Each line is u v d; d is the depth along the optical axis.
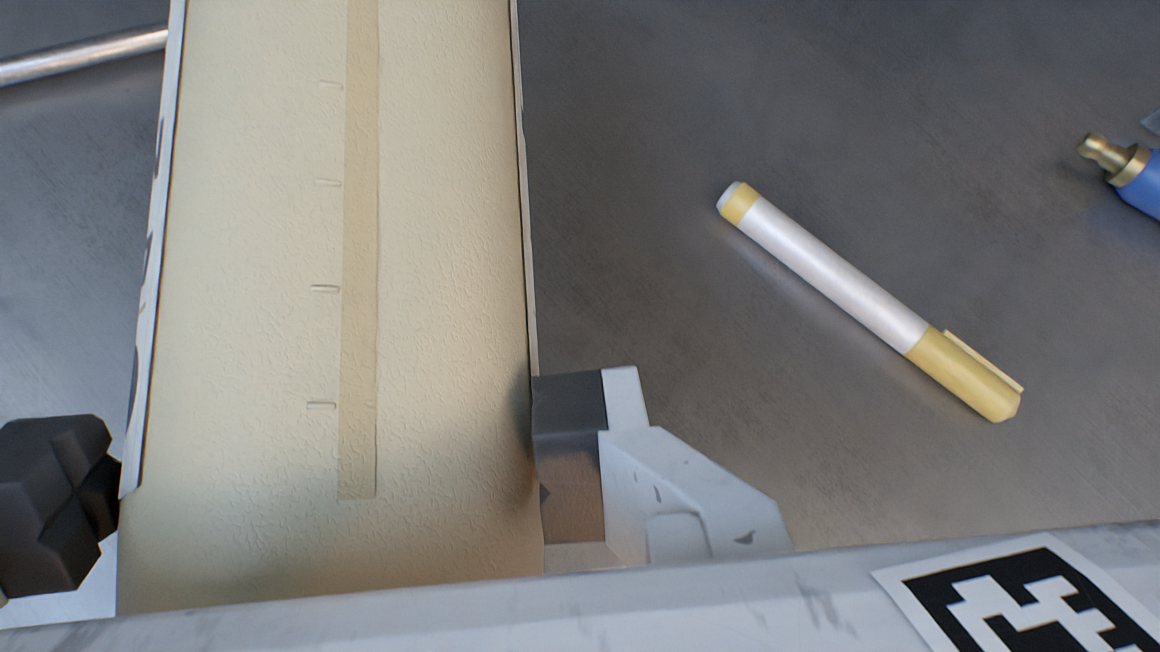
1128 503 0.307
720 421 0.301
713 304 0.316
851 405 0.308
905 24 0.368
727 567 0.064
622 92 0.342
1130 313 0.333
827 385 0.310
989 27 0.372
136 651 0.059
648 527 0.079
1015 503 0.303
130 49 0.312
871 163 0.343
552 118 0.335
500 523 0.103
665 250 0.321
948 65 0.363
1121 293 0.335
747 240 0.326
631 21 0.354
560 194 0.324
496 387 0.109
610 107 0.339
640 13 0.356
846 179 0.340
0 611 0.259
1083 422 0.316
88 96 0.317
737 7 0.362
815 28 0.362
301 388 0.098
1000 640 0.055
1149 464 0.313
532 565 0.110
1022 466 0.308
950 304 0.326
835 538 0.292
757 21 0.360
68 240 0.298
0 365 0.282
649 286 0.316
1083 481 0.308
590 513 0.102
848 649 0.056
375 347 0.102
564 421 0.098
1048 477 0.307
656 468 0.088
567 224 0.320
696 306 0.315
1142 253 0.342
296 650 0.058
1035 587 0.059
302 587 0.091
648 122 0.339
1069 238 0.341
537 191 0.324
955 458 0.306
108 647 0.060
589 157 0.331
